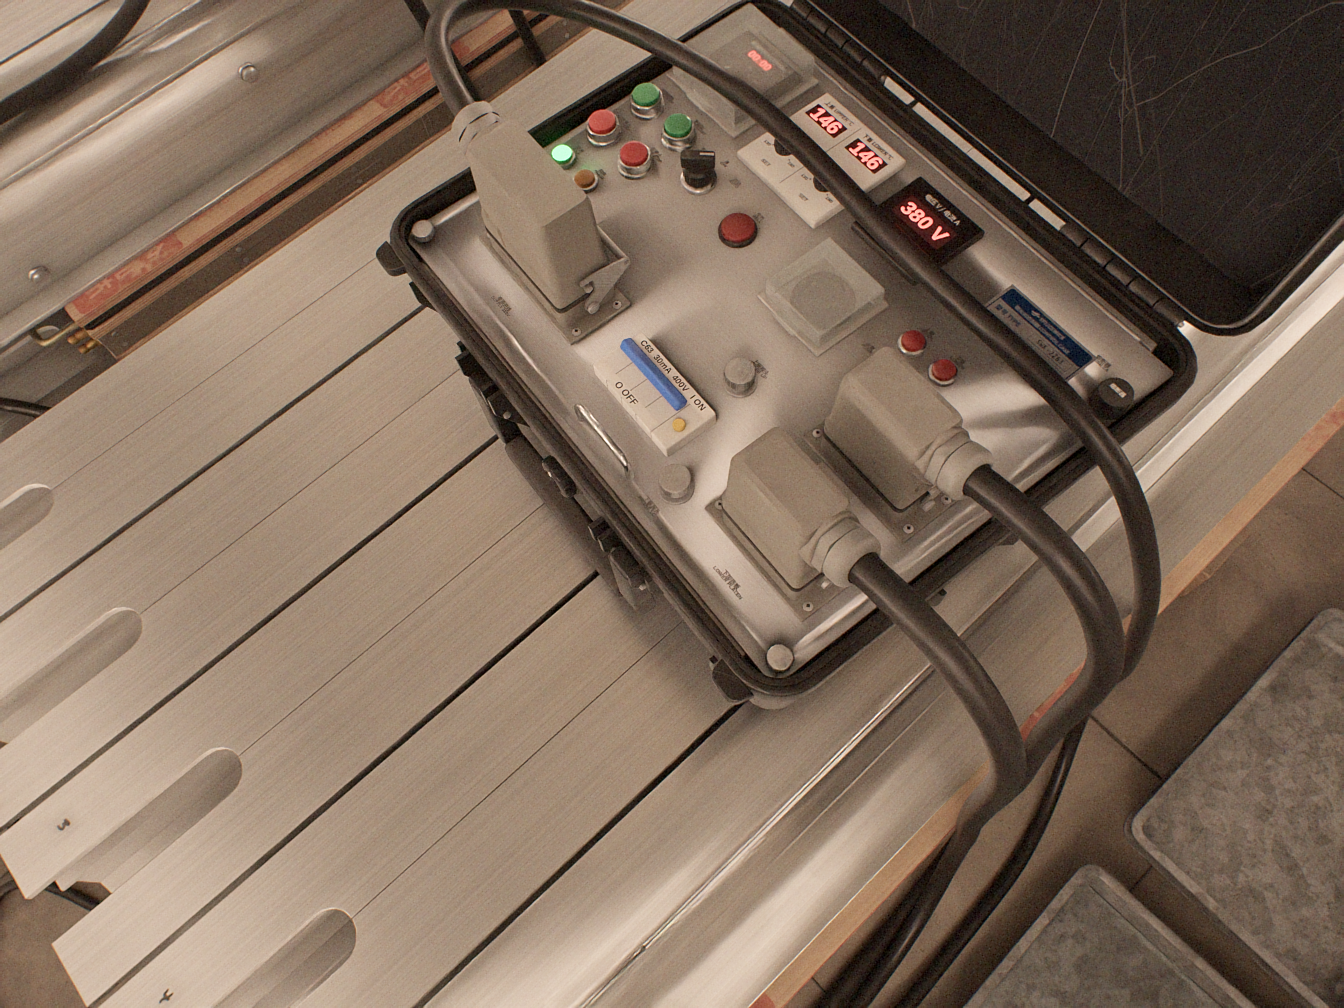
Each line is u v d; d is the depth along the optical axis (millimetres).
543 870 755
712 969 720
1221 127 647
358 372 945
